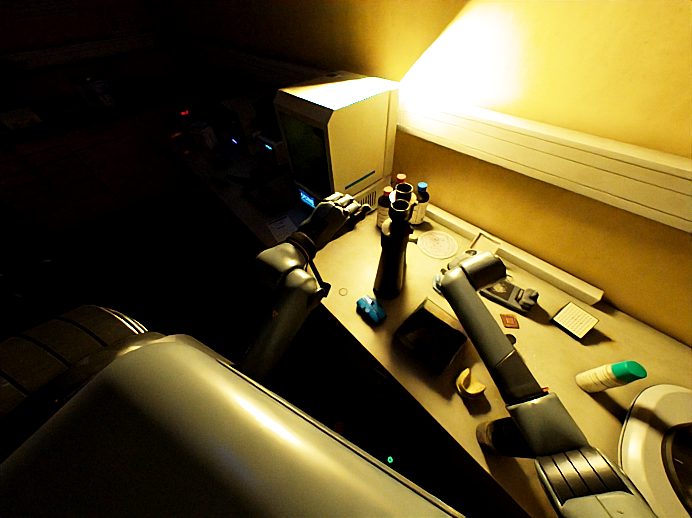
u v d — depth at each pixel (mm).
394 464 953
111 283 1931
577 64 524
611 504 235
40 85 2058
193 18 1710
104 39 2145
